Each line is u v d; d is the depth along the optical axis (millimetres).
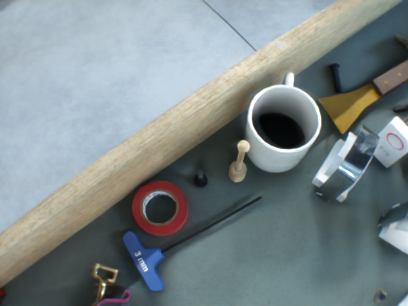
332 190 435
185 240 455
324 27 448
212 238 463
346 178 392
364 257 448
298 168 489
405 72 514
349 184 396
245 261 452
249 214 471
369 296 430
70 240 464
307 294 436
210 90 415
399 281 434
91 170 389
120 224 470
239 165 441
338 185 415
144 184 486
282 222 467
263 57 428
